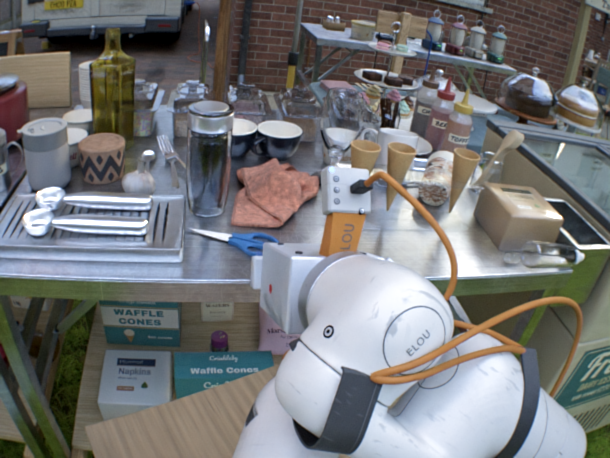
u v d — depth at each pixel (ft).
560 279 2.499
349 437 0.858
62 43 18.629
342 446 0.864
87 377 3.446
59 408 4.179
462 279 2.324
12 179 2.559
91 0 15.355
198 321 4.225
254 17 12.850
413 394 1.030
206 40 7.523
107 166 2.581
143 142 3.206
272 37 13.271
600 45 28.716
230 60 13.867
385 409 0.911
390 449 0.879
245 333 4.183
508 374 0.962
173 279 2.021
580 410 3.748
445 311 0.903
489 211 2.672
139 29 16.105
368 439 0.867
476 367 0.966
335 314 0.924
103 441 1.825
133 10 15.993
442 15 13.620
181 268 2.093
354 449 0.873
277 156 3.118
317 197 2.820
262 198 2.607
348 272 1.005
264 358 3.070
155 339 3.838
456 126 3.361
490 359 0.972
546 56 14.856
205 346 3.977
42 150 2.310
